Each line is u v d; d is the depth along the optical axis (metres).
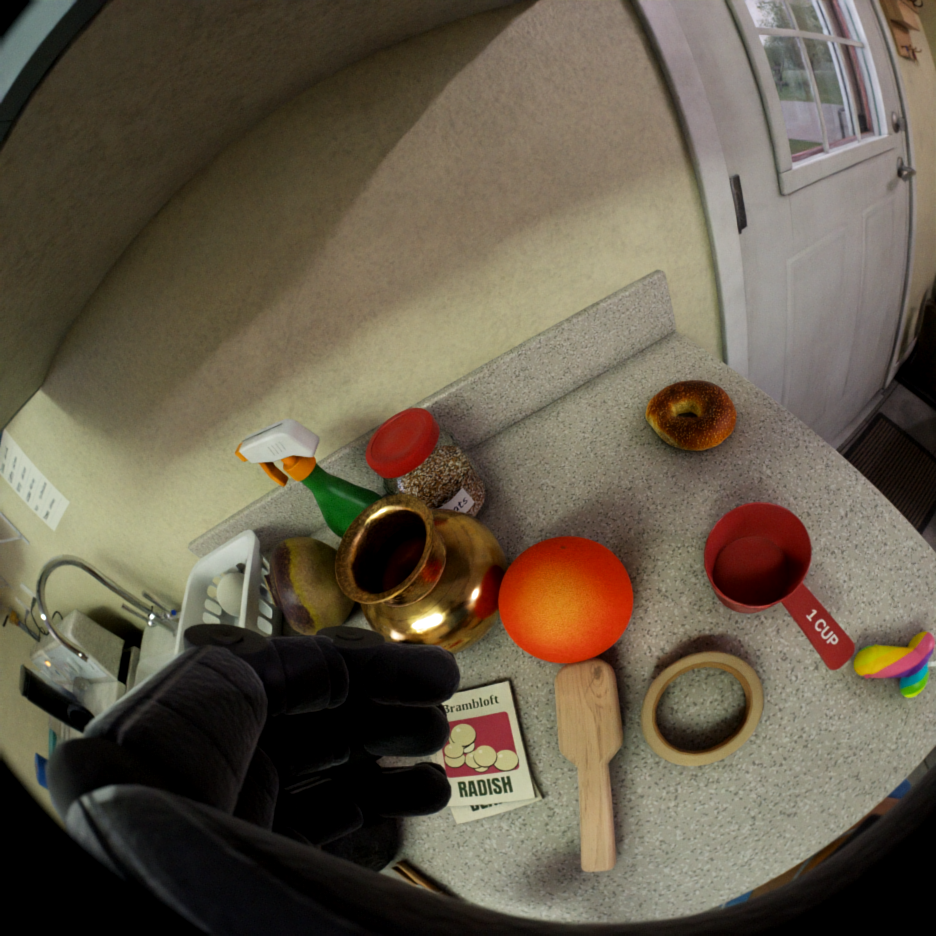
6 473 0.288
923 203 0.579
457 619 0.263
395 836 0.166
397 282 0.406
